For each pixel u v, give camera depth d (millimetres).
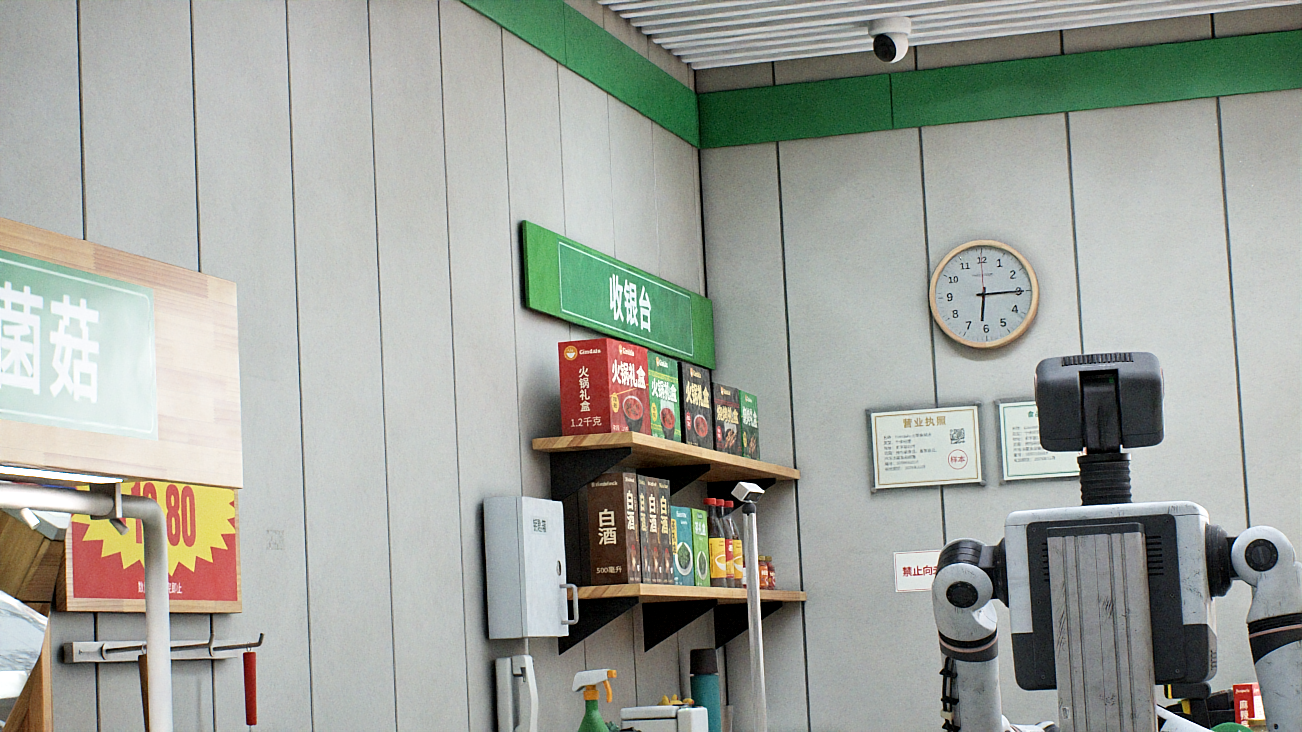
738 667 7837
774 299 7902
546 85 6659
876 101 7860
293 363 5061
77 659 4140
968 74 7793
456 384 5890
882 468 7762
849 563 7775
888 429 7767
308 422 5107
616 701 6822
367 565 5331
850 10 7332
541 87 6620
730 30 7497
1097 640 4003
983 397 7711
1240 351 7526
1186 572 4084
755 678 5233
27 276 3325
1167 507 4100
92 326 3476
